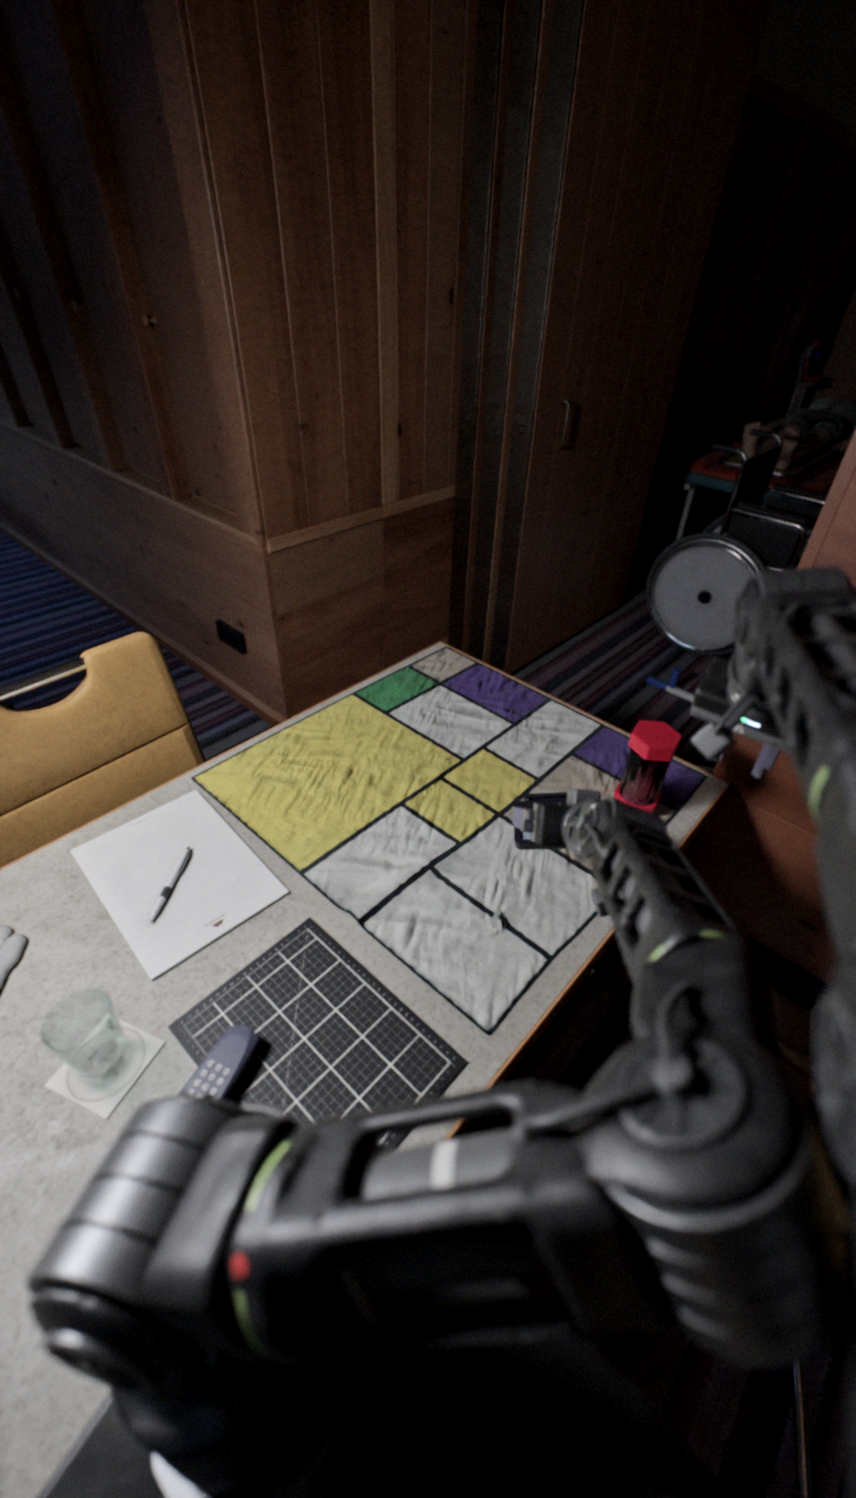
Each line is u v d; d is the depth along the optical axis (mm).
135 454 2318
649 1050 283
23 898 886
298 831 1013
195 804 1045
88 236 1882
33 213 1934
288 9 1371
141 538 2498
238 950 838
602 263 1979
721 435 4349
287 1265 275
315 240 1621
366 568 2298
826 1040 219
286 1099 691
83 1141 653
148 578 2635
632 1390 433
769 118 3011
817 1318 229
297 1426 364
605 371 2263
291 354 1709
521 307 1965
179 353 1838
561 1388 432
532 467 2185
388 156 1672
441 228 1892
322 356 1781
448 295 2023
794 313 4365
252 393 1673
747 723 559
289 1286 278
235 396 1664
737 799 1191
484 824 1046
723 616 2851
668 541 4287
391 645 2610
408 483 2266
